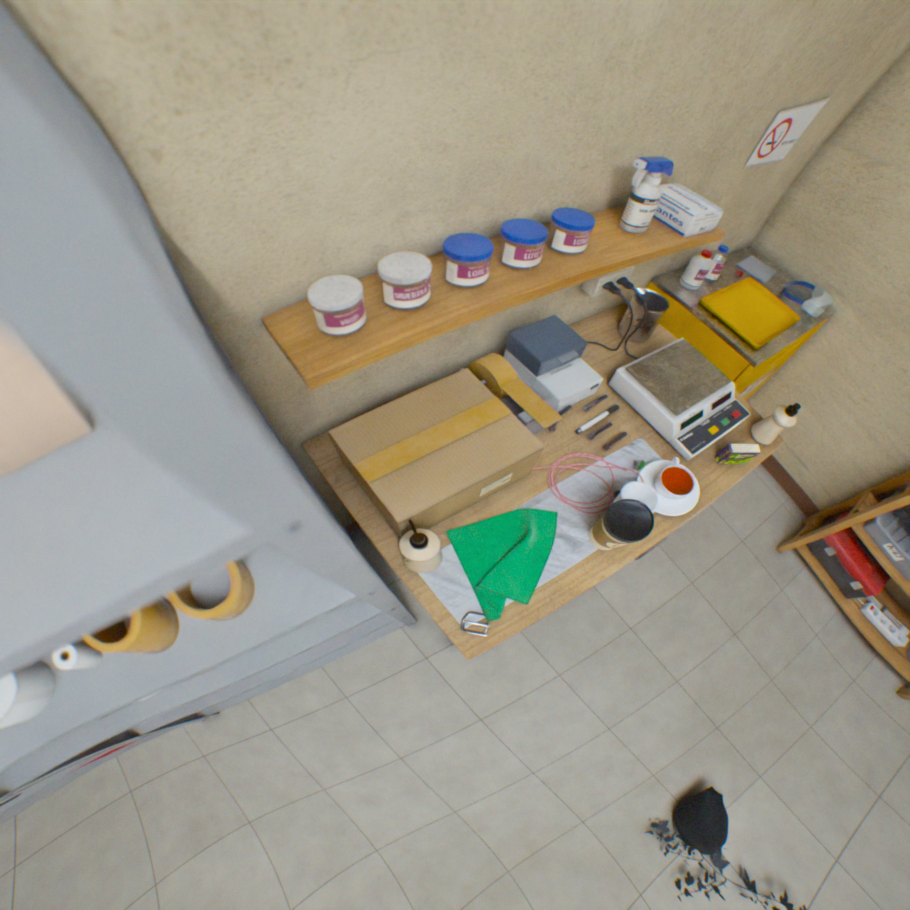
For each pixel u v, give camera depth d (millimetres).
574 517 994
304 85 362
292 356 626
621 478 1039
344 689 1548
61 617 202
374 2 331
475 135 534
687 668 1606
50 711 452
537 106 520
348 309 668
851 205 1020
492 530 971
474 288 696
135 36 283
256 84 341
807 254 1225
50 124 51
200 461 153
